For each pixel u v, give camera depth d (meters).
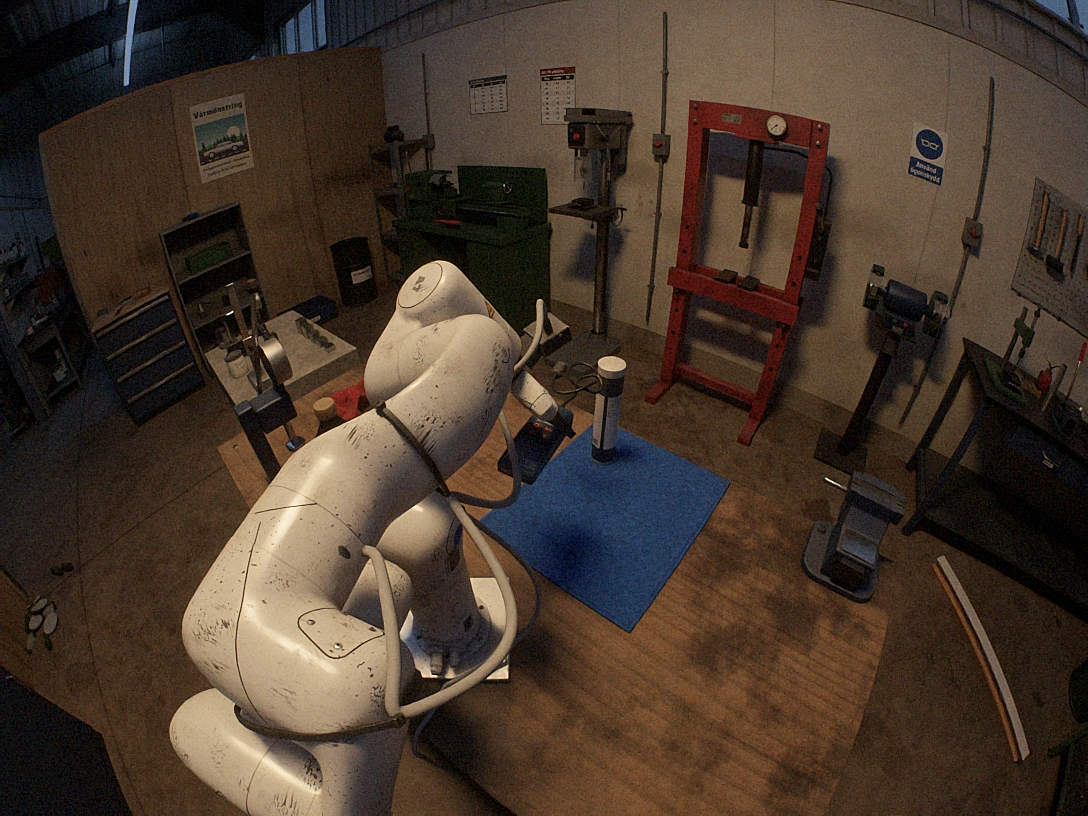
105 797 0.538
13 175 2.855
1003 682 0.789
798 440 2.263
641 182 2.445
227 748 0.171
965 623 1.146
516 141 2.862
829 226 1.576
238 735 0.181
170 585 1.521
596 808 0.404
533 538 0.770
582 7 1.945
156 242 2.451
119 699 0.993
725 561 0.709
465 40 2.580
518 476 0.420
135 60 3.920
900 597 1.377
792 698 0.489
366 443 0.259
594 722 0.507
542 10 2.101
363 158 3.638
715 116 1.640
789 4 1.252
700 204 2.016
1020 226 0.997
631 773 0.441
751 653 0.564
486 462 0.937
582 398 2.641
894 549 1.584
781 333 2.003
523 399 0.488
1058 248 0.819
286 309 3.712
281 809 0.154
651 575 0.696
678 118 2.059
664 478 0.877
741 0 1.396
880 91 1.233
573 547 0.752
